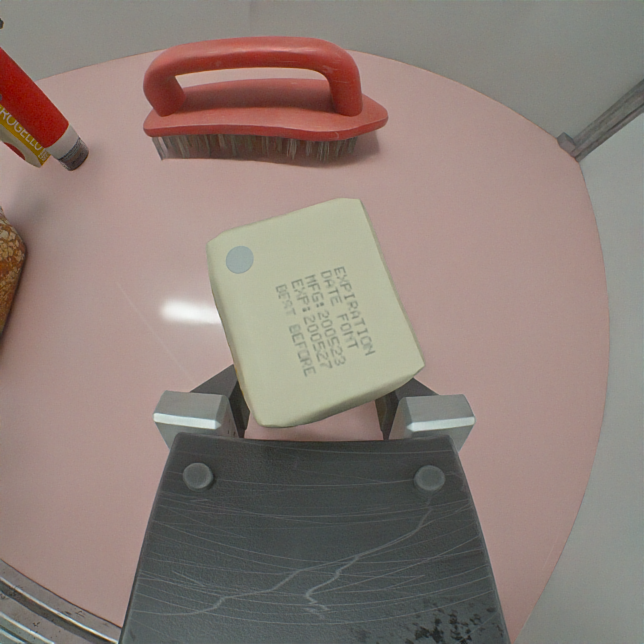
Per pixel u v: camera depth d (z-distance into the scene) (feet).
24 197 0.491
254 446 0.187
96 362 0.478
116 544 0.421
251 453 0.182
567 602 0.384
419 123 0.621
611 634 0.232
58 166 0.515
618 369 0.553
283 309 0.180
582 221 0.659
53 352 0.464
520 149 0.662
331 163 0.575
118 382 0.479
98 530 0.419
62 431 0.444
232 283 0.180
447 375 0.541
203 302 0.515
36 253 0.482
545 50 0.398
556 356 0.576
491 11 0.359
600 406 0.581
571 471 0.546
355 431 0.513
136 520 0.441
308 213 0.188
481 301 0.568
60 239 0.495
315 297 0.182
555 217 0.637
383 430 0.301
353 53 0.655
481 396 0.543
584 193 0.687
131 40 0.524
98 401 0.468
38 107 0.281
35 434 0.429
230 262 0.180
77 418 0.455
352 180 0.574
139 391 0.482
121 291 0.501
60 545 0.388
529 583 0.491
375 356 0.181
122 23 0.443
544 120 0.666
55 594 0.349
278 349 0.177
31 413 0.434
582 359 0.587
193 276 0.519
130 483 0.453
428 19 0.457
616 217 0.566
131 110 0.557
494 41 0.451
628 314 0.533
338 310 0.183
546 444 0.547
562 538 0.519
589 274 0.630
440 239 0.575
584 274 0.625
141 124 0.553
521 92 0.599
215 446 0.183
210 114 0.438
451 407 0.237
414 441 0.193
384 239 0.562
